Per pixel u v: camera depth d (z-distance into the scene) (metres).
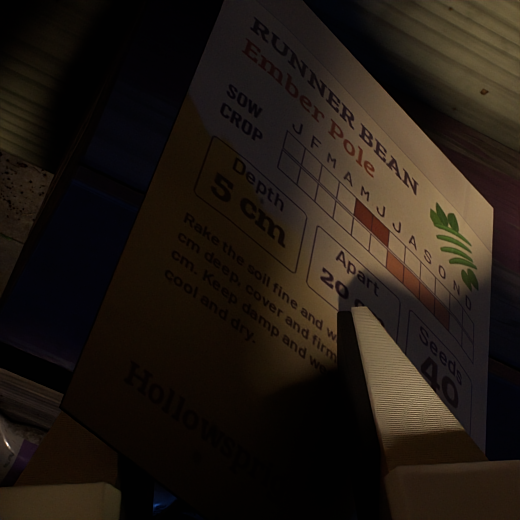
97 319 0.129
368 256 0.177
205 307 0.142
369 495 0.130
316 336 0.156
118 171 0.406
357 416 0.132
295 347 0.151
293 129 0.178
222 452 0.133
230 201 0.157
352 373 0.140
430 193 0.207
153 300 0.137
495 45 0.473
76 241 0.422
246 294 0.149
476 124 0.509
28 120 0.566
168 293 0.139
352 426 0.138
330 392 0.152
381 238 0.183
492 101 0.497
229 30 0.180
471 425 0.181
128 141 0.416
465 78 0.490
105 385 0.125
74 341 0.477
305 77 0.190
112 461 0.123
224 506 0.131
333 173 0.182
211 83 0.169
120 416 0.124
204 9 0.472
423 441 0.124
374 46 0.486
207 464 0.131
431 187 0.209
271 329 0.149
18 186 1.820
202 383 0.135
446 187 0.215
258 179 0.164
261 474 0.136
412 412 0.129
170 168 0.152
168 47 0.450
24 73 0.541
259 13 0.189
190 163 0.155
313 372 0.151
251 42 0.182
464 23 0.467
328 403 0.150
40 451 0.125
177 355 0.135
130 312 0.133
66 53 0.525
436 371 0.177
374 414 0.131
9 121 0.570
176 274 0.142
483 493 0.112
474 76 0.488
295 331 0.153
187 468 0.128
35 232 0.460
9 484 1.925
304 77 0.190
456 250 0.204
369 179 0.190
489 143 0.510
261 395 0.142
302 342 0.153
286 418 0.143
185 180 0.153
